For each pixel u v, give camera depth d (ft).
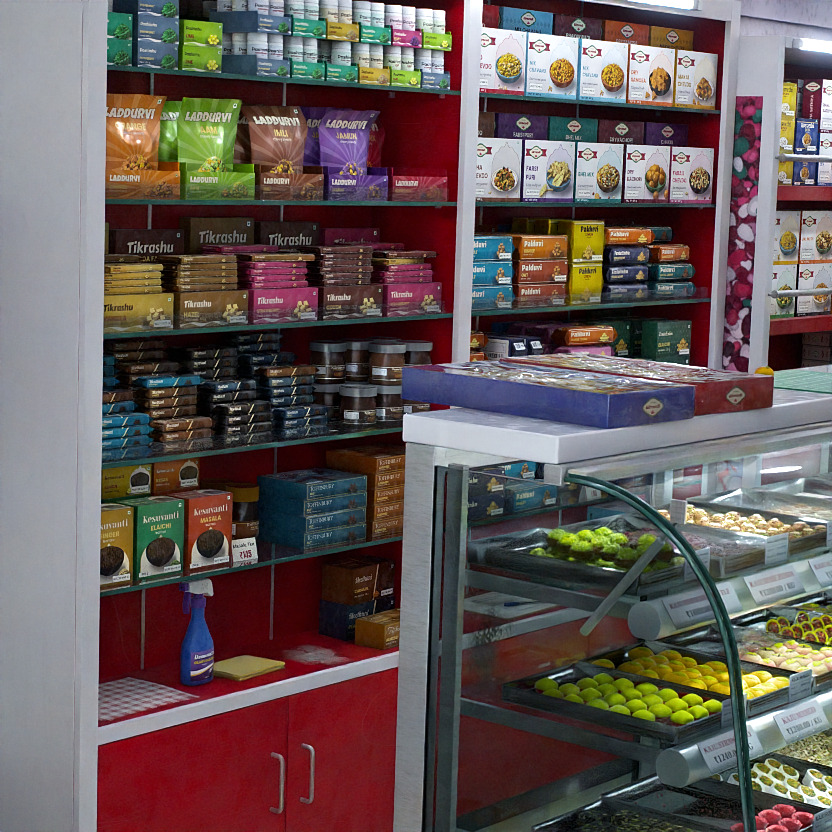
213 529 13.407
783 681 9.532
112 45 12.331
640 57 16.512
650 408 9.293
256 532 14.099
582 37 16.332
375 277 14.576
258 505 14.395
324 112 14.221
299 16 13.467
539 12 15.850
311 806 14.203
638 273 16.904
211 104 13.054
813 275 18.369
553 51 15.601
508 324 16.715
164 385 13.099
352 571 15.019
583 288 16.315
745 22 19.352
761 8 19.425
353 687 14.416
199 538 13.314
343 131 14.100
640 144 17.129
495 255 15.369
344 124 14.090
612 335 16.667
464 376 9.658
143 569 12.966
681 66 16.988
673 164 17.063
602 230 16.441
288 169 13.614
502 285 15.472
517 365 10.292
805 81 18.253
